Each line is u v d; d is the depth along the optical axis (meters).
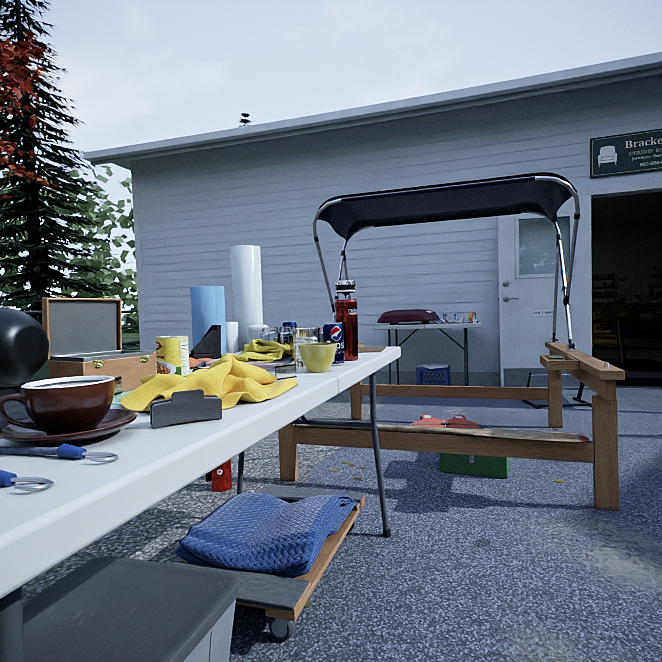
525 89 4.613
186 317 6.466
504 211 3.322
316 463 2.764
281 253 5.984
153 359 1.004
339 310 1.432
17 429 0.592
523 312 4.958
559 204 2.629
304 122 5.256
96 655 0.808
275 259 6.016
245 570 1.419
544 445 2.092
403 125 5.438
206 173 6.260
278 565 1.362
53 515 0.372
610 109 4.803
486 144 5.172
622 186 4.793
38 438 0.526
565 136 4.938
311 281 5.881
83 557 1.774
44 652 0.822
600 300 12.659
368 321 5.676
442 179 5.333
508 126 5.098
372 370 1.440
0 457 0.528
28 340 0.835
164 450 0.530
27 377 0.851
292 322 1.867
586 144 4.882
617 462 2.008
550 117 4.972
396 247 5.532
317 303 5.868
